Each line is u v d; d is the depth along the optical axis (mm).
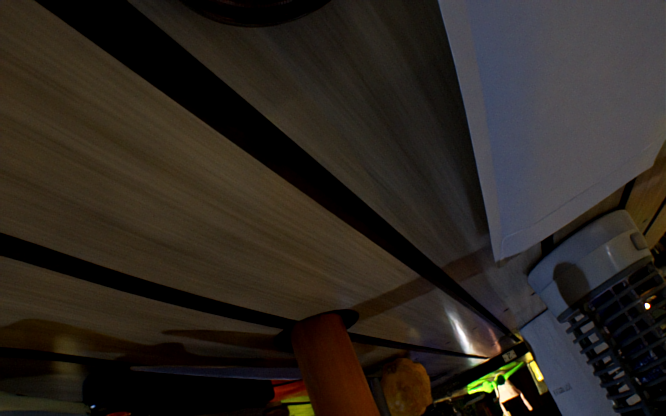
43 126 82
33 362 170
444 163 159
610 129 158
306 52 97
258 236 152
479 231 229
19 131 80
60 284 130
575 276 301
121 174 104
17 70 70
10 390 186
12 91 72
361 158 138
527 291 428
